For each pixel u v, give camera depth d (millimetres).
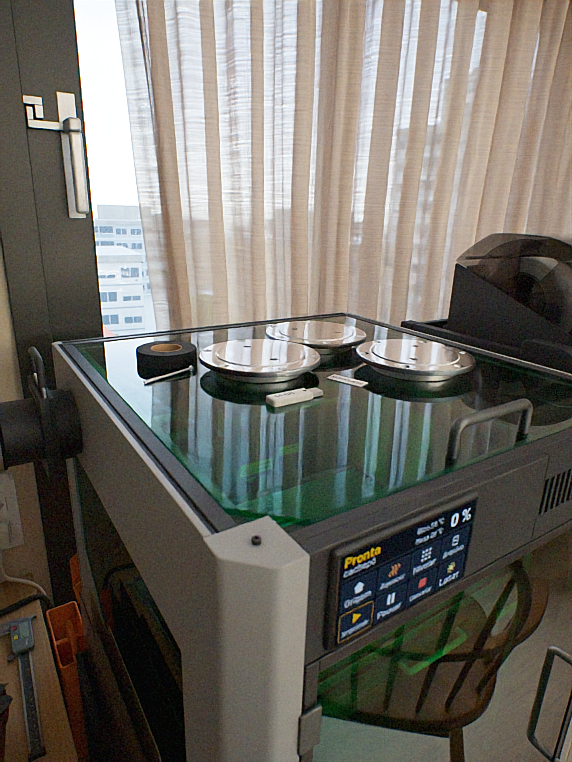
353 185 949
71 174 746
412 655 479
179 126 743
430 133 1005
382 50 845
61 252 770
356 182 931
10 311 736
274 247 909
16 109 662
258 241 820
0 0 622
